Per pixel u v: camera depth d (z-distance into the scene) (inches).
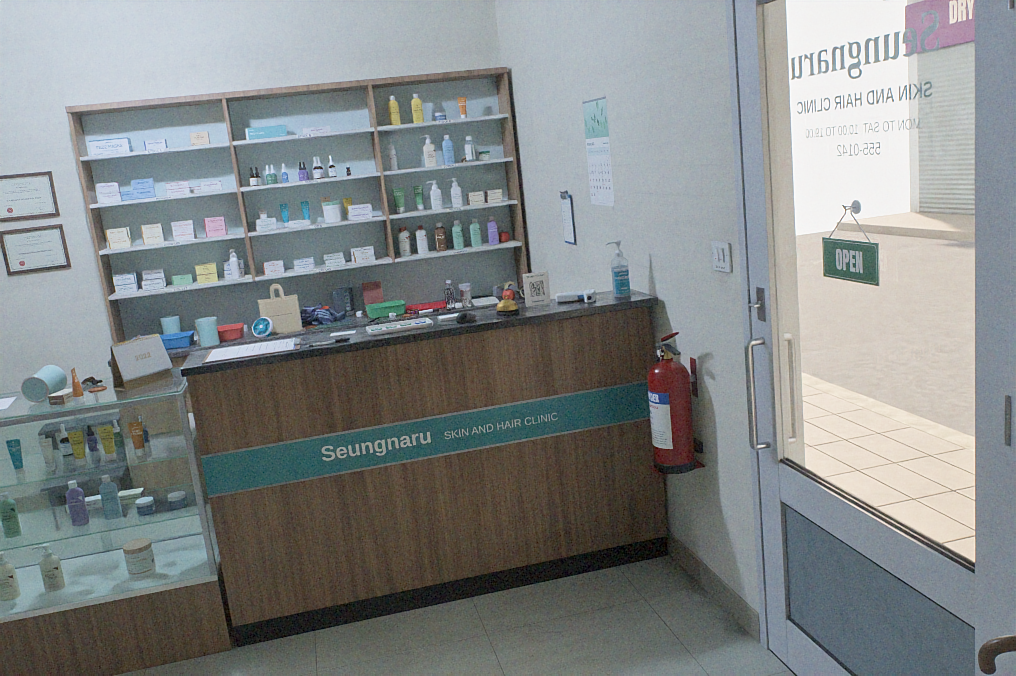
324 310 191.21
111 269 189.45
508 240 204.33
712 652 113.68
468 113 200.75
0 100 179.84
